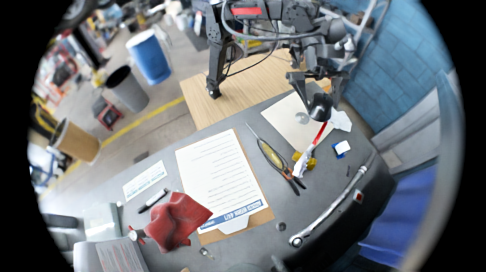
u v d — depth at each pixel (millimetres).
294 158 398
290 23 247
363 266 181
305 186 370
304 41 269
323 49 198
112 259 164
